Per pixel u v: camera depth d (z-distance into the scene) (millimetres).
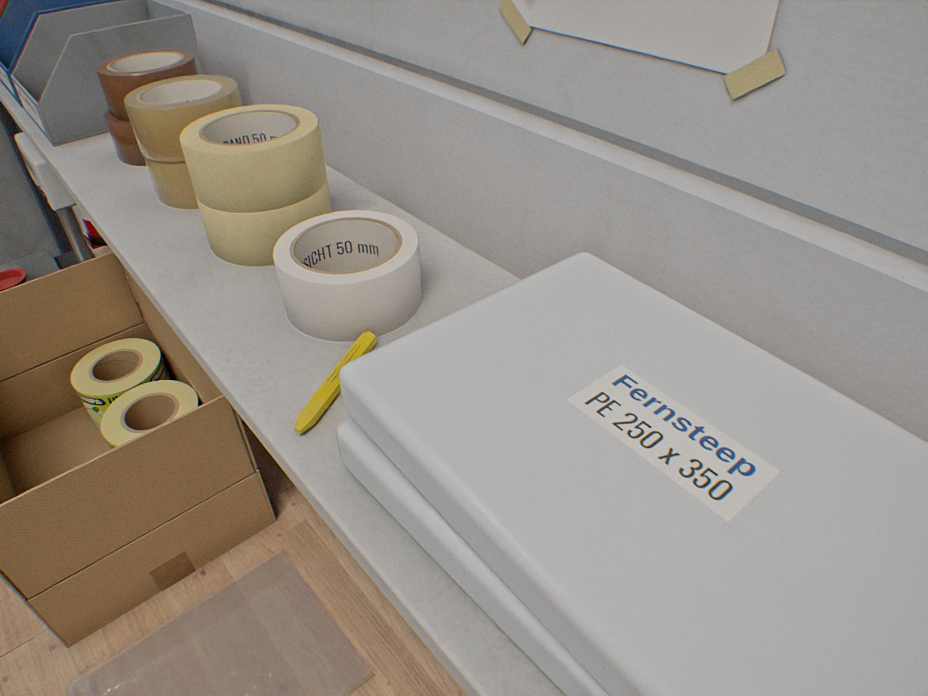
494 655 272
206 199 492
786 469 263
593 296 364
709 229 427
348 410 327
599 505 250
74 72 715
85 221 1948
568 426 284
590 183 492
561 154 502
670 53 390
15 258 2532
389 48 616
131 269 529
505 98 526
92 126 757
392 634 778
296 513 920
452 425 285
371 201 612
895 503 249
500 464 267
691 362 318
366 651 761
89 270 983
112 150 726
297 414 387
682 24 376
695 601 218
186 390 970
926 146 305
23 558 655
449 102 581
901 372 364
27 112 823
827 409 291
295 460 359
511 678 264
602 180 481
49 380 1024
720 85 376
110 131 676
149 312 1000
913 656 200
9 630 772
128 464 690
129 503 716
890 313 355
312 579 837
